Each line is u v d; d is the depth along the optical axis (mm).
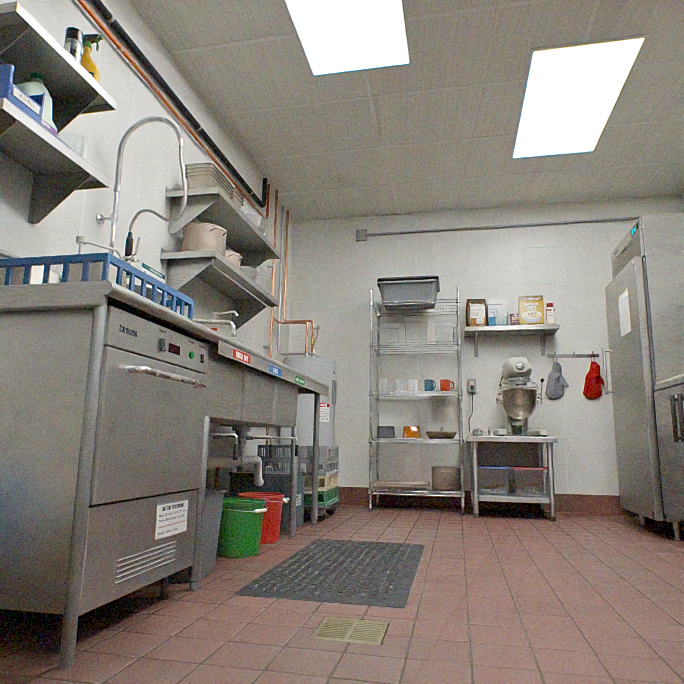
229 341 2141
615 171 4391
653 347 3379
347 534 3246
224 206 3238
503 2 2742
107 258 1471
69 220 2289
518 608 1808
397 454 4871
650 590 2067
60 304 1437
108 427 1443
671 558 2686
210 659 1340
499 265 4980
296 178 4594
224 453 3764
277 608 1766
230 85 3413
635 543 3108
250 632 1536
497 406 4768
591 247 4841
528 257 4936
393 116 3706
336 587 2014
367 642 1473
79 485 1341
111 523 1466
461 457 4303
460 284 5023
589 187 4667
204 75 3325
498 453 4699
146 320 1632
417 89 3422
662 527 3758
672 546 3022
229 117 3749
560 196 4843
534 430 4672
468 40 3002
